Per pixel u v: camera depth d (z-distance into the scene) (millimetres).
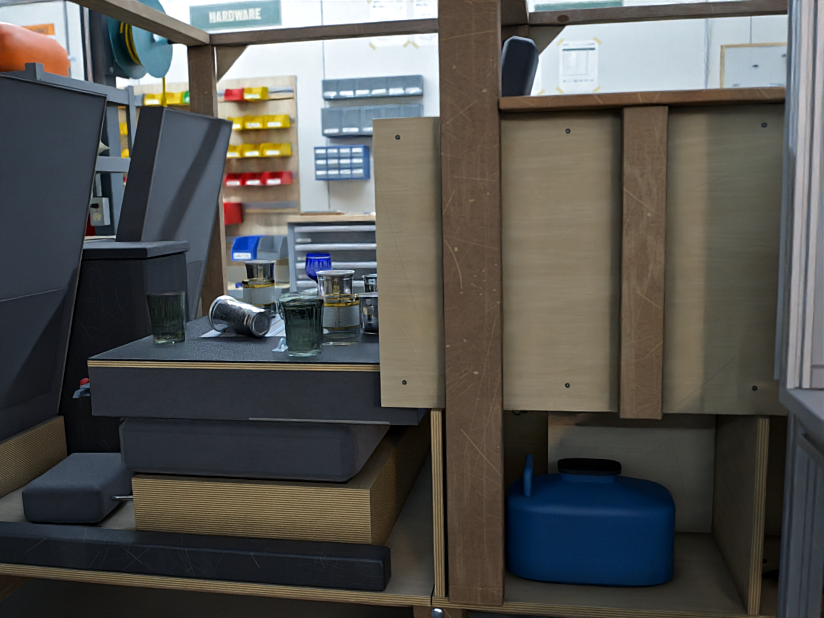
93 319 1993
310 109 4790
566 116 1172
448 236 1192
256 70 4813
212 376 1405
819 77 931
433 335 1258
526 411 2386
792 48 956
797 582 1002
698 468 1502
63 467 1718
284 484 1418
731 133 1134
